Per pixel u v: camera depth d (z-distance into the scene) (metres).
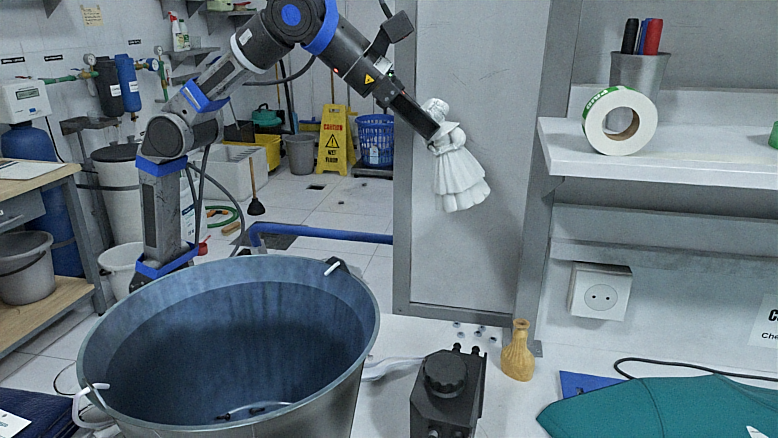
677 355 0.872
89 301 2.615
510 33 0.800
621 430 0.708
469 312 1.009
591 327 0.886
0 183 1.984
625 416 0.733
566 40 0.701
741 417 0.734
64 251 2.577
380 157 4.433
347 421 0.571
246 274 0.717
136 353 0.614
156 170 0.729
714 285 0.812
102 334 0.565
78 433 0.605
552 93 0.731
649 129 0.536
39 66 2.636
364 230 3.448
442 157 0.656
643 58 0.606
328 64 0.615
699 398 0.765
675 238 0.795
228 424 0.433
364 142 4.649
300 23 0.582
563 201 0.887
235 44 0.619
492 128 0.863
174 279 0.669
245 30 0.611
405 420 0.744
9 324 2.112
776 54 0.739
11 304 2.235
